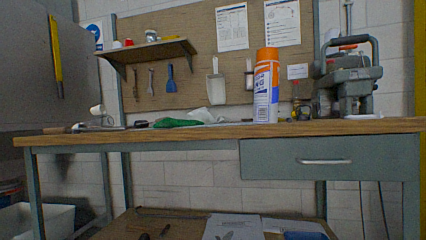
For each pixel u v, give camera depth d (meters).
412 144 0.411
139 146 0.600
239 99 1.079
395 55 0.920
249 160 0.494
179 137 0.542
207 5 1.086
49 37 0.975
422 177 0.837
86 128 0.706
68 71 1.070
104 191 1.289
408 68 0.912
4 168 0.996
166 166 1.241
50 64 0.973
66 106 1.047
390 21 0.916
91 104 1.217
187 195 1.220
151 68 1.192
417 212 0.439
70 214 1.173
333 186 1.021
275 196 1.094
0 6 0.783
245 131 0.498
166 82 1.175
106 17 1.270
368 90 0.533
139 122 0.948
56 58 0.990
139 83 1.218
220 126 0.559
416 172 0.434
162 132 0.553
